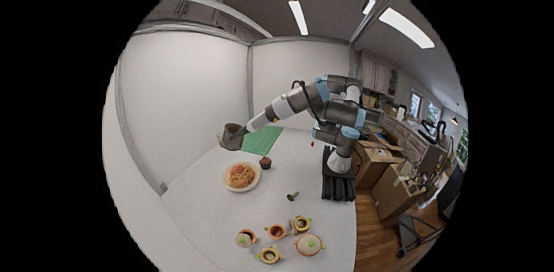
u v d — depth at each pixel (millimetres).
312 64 709
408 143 1006
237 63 698
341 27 1031
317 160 613
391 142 1443
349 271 87
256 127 244
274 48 718
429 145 496
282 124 1035
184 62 296
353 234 218
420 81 1092
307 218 309
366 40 1122
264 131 926
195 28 213
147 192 109
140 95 116
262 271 124
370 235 528
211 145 652
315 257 171
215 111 638
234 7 573
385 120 1853
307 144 770
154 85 180
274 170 533
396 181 642
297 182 468
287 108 246
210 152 615
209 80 513
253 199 374
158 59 138
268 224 285
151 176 196
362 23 220
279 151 682
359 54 1830
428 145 521
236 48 615
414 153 823
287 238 241
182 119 400
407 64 953
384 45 933
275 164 573
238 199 363
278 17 1016
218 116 676
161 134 279
